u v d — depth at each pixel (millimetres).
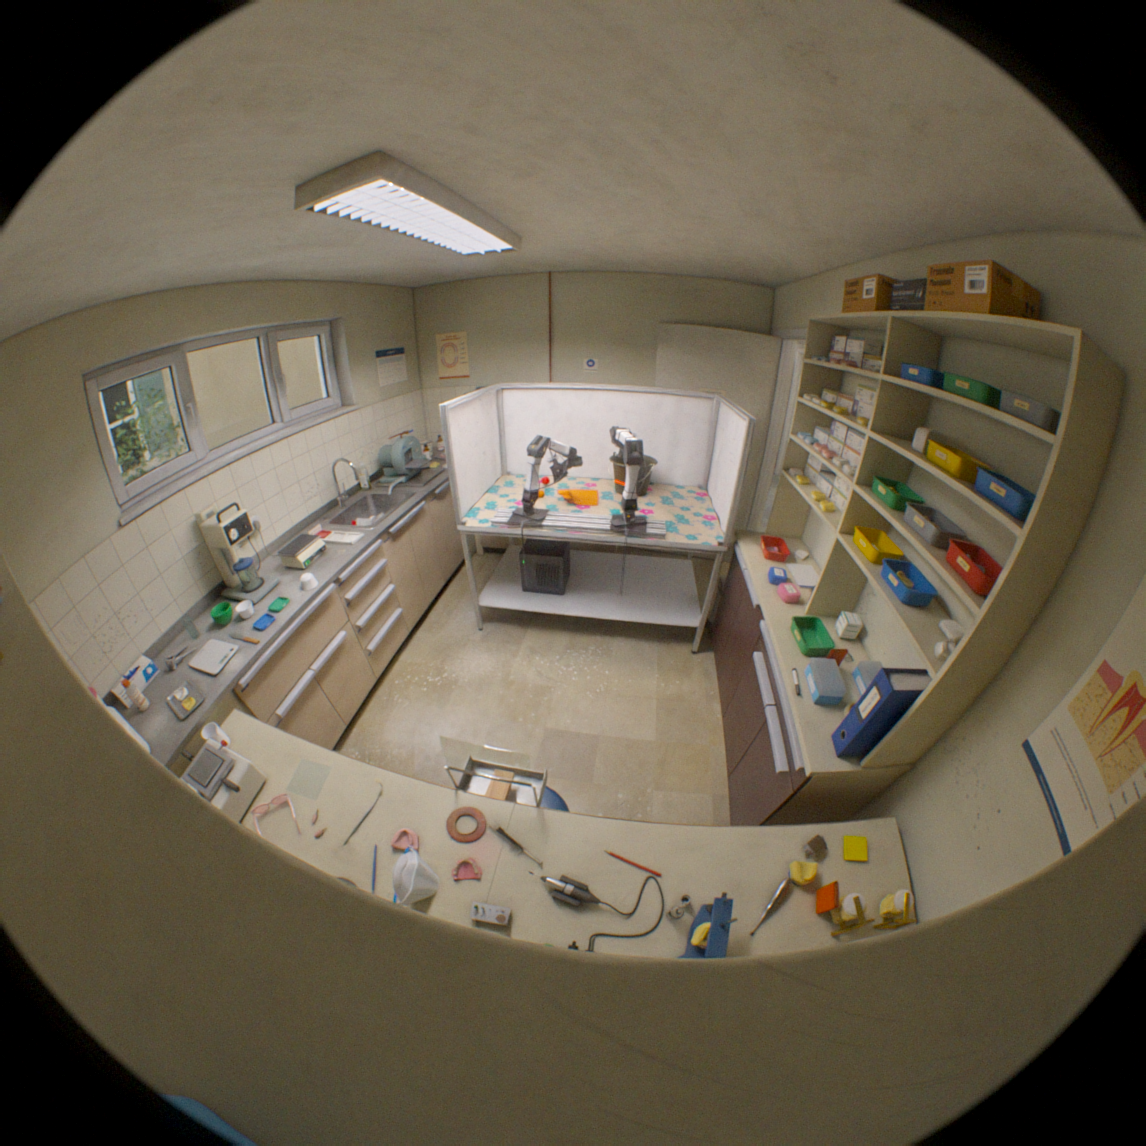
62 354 420
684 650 2545
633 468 1932
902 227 632
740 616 1905
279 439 1770
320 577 1667
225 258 812
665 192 896
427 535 2631
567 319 2700
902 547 1099
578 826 898
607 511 2356
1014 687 536
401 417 2985
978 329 505
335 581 1733
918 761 834
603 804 1667
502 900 721
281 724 1370
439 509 2759
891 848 720
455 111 398
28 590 478
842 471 1238
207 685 1057
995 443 627
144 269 512
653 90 338
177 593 1255
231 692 1125
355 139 413
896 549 1059
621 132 527
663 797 1688
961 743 677
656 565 3005
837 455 1443
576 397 2526
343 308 1977
